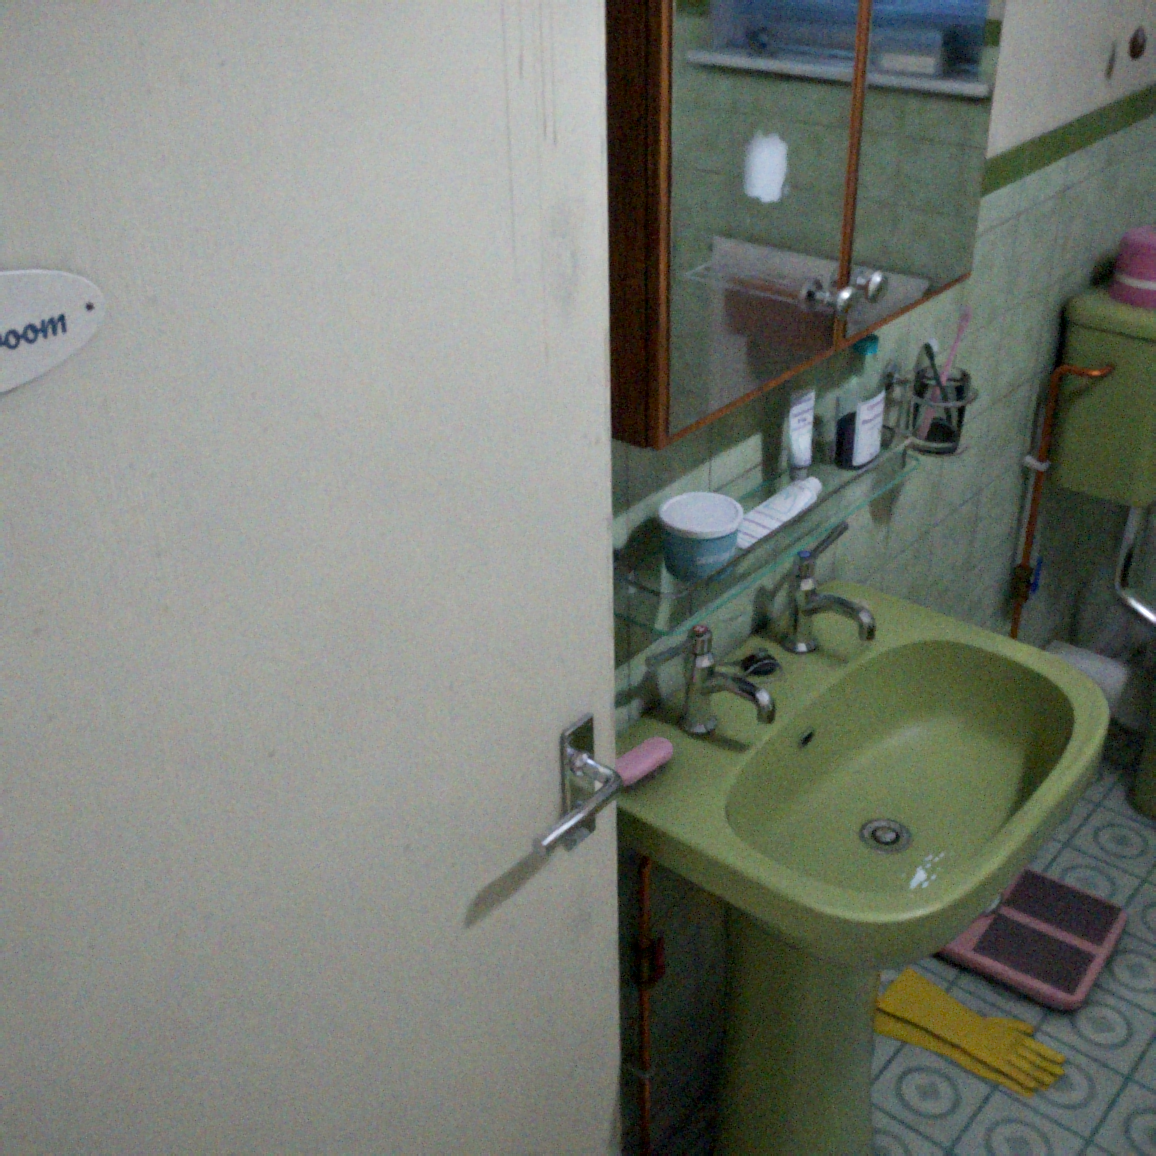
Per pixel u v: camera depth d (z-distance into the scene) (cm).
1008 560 247.1
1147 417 224.0
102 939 92.3
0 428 75.1
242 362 85.9
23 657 80.7
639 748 156.0
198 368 83.6
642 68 109.1
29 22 69.4
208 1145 107.3
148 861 93.2
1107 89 214.7
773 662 173.5
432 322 97.4
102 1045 95.4
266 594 93.6
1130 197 235.3
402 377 96.9
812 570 172.1
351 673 102.6
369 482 97.7
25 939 87.4
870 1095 196.1
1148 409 223.3
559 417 111.7
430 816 115.6
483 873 124.3
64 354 76.1
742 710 166.9
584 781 131.3
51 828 86.2
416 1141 130.0
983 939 236.7
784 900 139.8
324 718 101.9
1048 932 238.0
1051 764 169.8
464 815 119.3
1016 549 248.4
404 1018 122.1
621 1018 188.0
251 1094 109.3
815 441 174.7
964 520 225.2
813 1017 178.6
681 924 193.0
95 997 93.5
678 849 147.9
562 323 108.3
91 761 86.9
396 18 86.6
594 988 147.4
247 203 82.5
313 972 110.4
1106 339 222.9
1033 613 267.2
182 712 91.3
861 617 169.1
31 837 85.3
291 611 95.9
